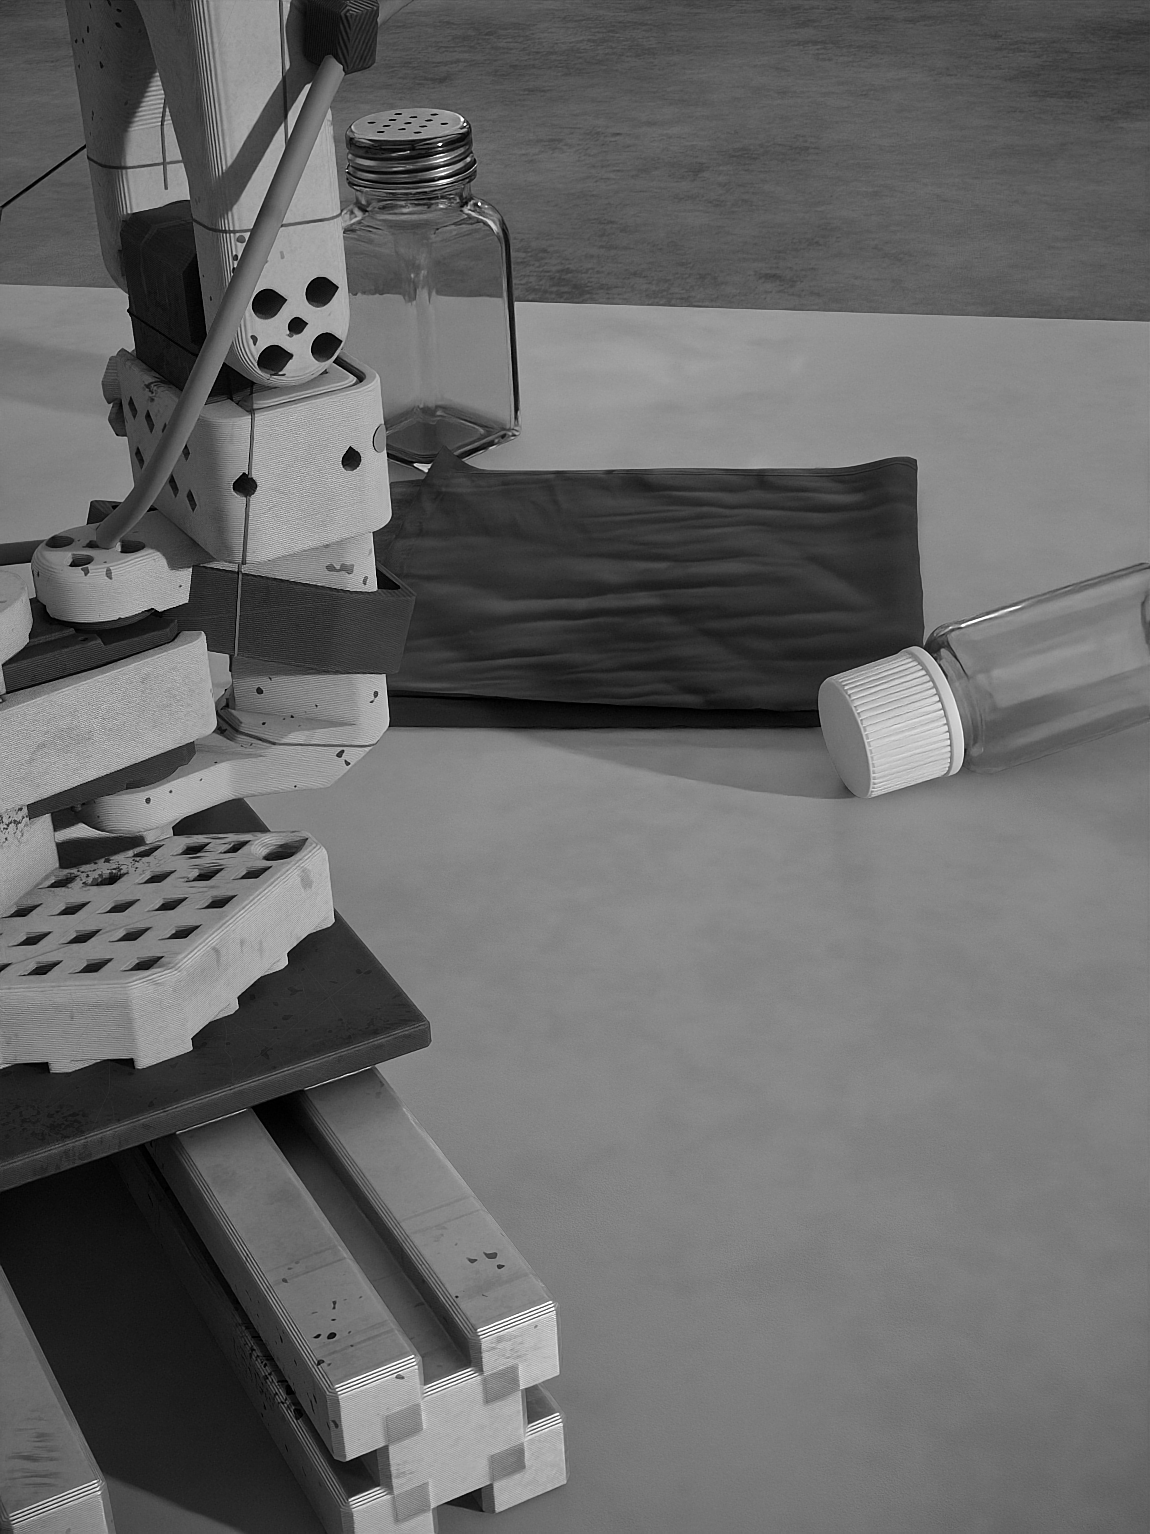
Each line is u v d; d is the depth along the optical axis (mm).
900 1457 411
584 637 669
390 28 4555
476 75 4231
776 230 3421
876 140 3783
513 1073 508
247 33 393
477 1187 477
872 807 594
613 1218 467
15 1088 433
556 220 3504
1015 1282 447
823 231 3408
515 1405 393
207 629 457
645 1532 400
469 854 583
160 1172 459
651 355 867
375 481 447
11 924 447
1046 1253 453
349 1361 379
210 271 413
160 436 449
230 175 402
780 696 635
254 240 395
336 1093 438
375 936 554
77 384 867
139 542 452
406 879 574
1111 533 723
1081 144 3716
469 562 714
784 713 632
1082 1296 443
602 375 853
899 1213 465
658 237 3417
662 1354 435
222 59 393
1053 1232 458
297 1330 386
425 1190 414
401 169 742
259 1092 434
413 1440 386
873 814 591
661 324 895
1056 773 604
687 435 802
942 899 557
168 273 430
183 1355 440
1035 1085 497
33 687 440
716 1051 511
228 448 430
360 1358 380
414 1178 417
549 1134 490
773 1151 482
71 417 839
